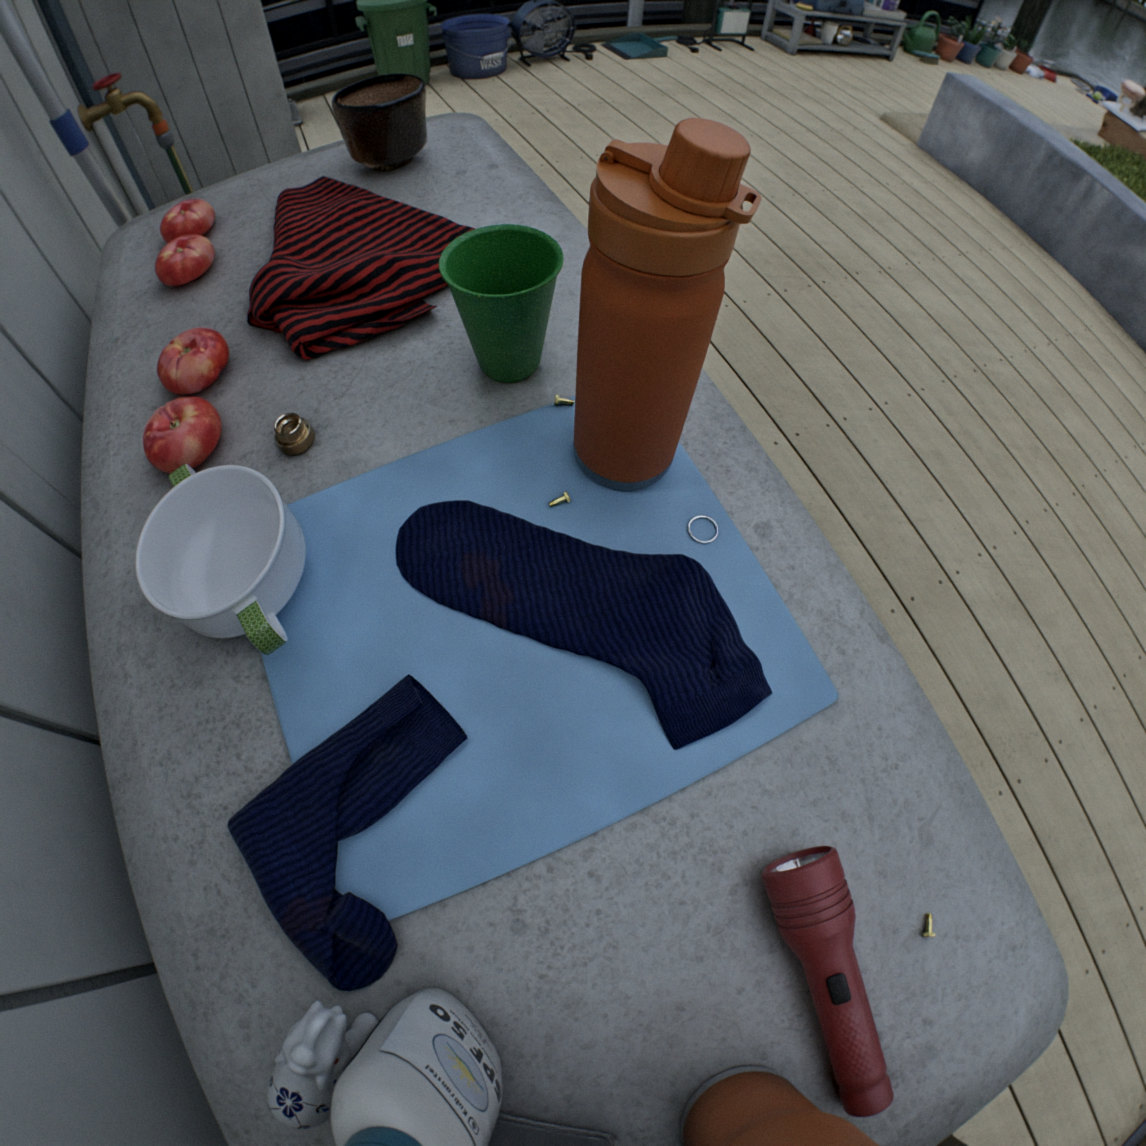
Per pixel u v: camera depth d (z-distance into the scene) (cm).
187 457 39.5
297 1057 19.9
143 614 36.4
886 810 32.6
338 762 31.2
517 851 31.2
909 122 191.9
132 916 35.5
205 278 52.1
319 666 35.3
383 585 37.8
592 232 24.9
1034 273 154.8
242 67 99.4
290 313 45.8
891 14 216.1
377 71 183.9
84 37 71.2
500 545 38.9
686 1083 25.7
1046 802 85.4
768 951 29.1
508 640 36.6
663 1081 25.8
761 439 116.4
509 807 32.3
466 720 34.3
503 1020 27.2
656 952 29.1
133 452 42.4
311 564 38.3
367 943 27.6
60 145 60.3
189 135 104.3
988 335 137.0
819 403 122.4
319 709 34.2
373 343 47.5
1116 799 84.9
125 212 65.9
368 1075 16.0
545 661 36.1
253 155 119.1
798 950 26.8
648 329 27.3
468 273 40.6
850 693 35.9
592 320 28.9
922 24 239.1
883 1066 23.7
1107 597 103.6
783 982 28.3
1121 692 94.3
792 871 27.5
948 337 134.8
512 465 42.1
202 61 92.4
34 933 25.2
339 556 38.6
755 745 34.1
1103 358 138.8
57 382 52.8
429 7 164.9
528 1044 26.6
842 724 35.0
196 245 49.6
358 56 230.1
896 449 117.2
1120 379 135.5
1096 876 78.8
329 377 45.8
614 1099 25.3
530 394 45.3
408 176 59.9
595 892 30.6
